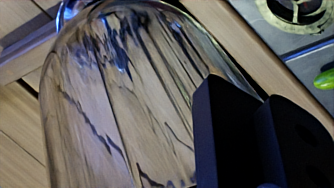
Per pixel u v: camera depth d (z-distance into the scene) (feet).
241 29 2.291
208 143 0.409
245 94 0.478
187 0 2.275
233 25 2.290
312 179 0.400
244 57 2.382
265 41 2.296
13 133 3.135
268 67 2.380
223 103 0.447
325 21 2.075
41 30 2.520
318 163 0.409
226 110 0.442
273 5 2.131
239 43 2.341
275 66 2.365
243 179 0.392
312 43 2.237
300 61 2.309
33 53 2.474
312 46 2.257
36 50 2.456
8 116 3.044
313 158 0.410
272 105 0.430
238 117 0.446
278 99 0.442
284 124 0.420
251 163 0.411
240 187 0.384
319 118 2.484
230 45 2.361
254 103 0.476
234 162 0.400
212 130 0.413
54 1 2.410
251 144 0.422
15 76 2.611
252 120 0.437
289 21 2.157
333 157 0.429
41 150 3.164
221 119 0.429
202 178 0.392
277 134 0.404
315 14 2.102
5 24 2.590
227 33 2.325
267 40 2.288
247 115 0.456
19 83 2.846
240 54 2.377
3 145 3.243
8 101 2.958
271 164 0.391
